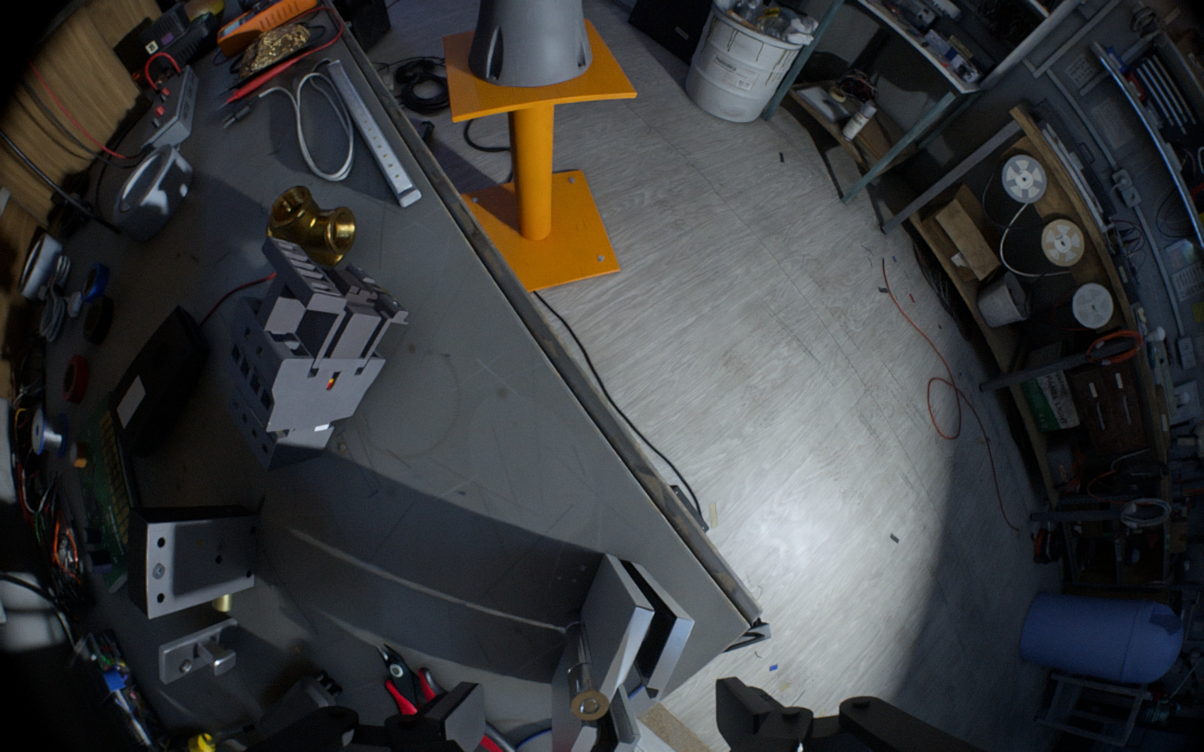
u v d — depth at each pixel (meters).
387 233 0.247
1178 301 0.509
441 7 1.408
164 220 0.197
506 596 0.210
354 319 0.165
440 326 0.240
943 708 1.009
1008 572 1.233
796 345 1.228
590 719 0.116
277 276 0.130
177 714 0.103
